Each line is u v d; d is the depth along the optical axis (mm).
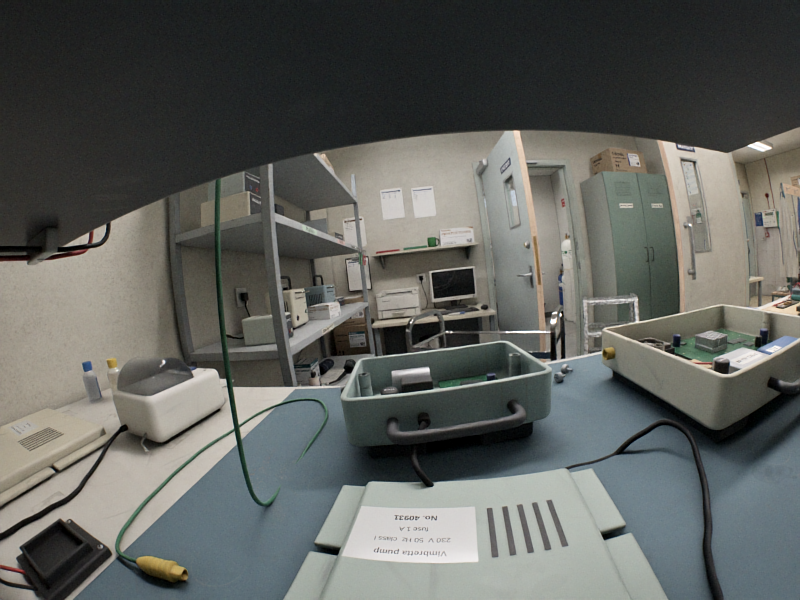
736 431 153
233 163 111
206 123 76
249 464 274
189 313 903
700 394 175
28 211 68
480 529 153
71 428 245
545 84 76
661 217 2165
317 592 116
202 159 99
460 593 106
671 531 104
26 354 288
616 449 217
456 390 269
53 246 99
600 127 104
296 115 86
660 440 202
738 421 151
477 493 189
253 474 256
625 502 150
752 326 267
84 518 123
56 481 149
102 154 66
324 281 2553
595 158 2450
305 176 1453
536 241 1775
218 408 419
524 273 1979
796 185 1724
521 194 1824
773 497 63
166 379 368
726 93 51
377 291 2824
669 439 197
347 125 99
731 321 320
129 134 64
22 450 144
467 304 2779
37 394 297
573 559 108
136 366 321
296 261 1972
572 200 2632
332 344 2570
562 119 100
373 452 282
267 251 784
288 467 272
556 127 108
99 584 67
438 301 2602
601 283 2510
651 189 2156
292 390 522
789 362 127
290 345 854
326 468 271
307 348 1994
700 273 1415
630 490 160
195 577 113
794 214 1892
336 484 244
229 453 294
